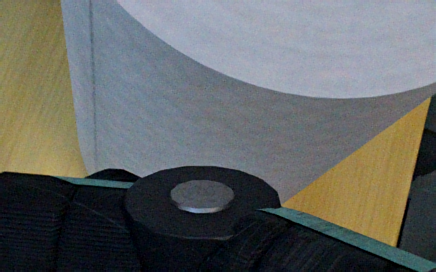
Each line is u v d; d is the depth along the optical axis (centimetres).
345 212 38.2
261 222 8.6
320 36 14.9
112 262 8.9
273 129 16.9
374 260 7.9
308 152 19.2
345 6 15.2
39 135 36.7
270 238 8.4
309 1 15.1
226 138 18.2
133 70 17.0
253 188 9.7
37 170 36.2
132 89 18.3
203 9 14.7
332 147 19.2
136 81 17.5
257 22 14.8
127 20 14.8
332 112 15.6
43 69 37.7
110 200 9.4
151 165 23.8
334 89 14.7
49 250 9.0
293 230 8.5
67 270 9.0
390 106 16.0
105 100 21.2
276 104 15.2
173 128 19.0
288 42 14.8
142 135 21.3
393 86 14.9
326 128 16.9
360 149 39.3
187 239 8.4
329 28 15.0
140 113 19.5
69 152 36.7
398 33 15.2
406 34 15.3
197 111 17.0
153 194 9.4
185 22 14.5
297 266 7.9
